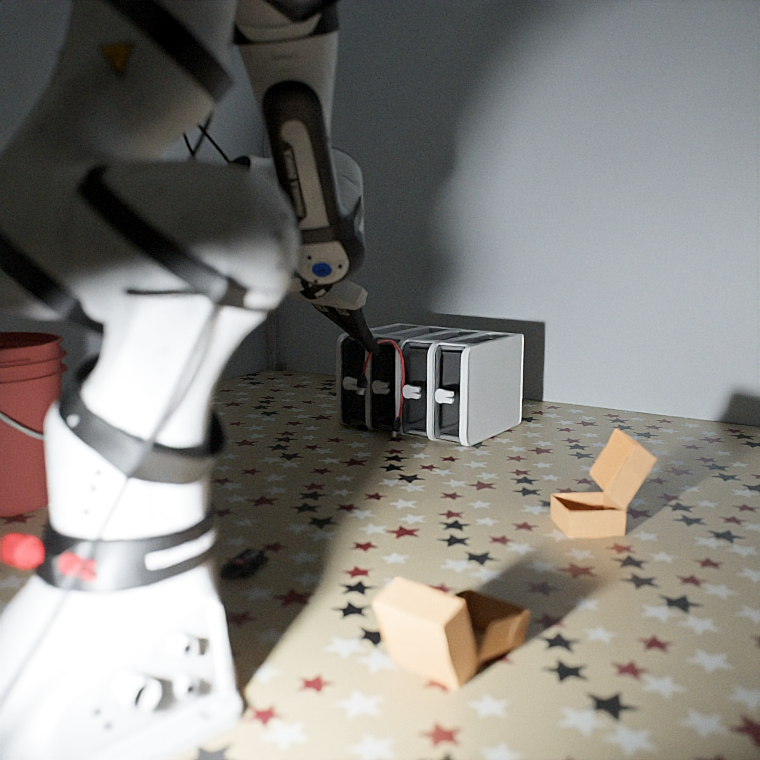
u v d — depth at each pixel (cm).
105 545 59.0
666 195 150.7
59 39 146.1
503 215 167.0
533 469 124.1
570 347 164.1
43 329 149.2
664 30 146.7
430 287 177.7
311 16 83.7
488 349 137.8
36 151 58.0
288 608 80.7
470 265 172.3
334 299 119.9
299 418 154.2
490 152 166.4
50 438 60.3
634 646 73.8
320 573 88.5
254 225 54.4
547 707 64.7
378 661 71.3
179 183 54.8
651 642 74.5
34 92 143.2
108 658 57.0
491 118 165.2
